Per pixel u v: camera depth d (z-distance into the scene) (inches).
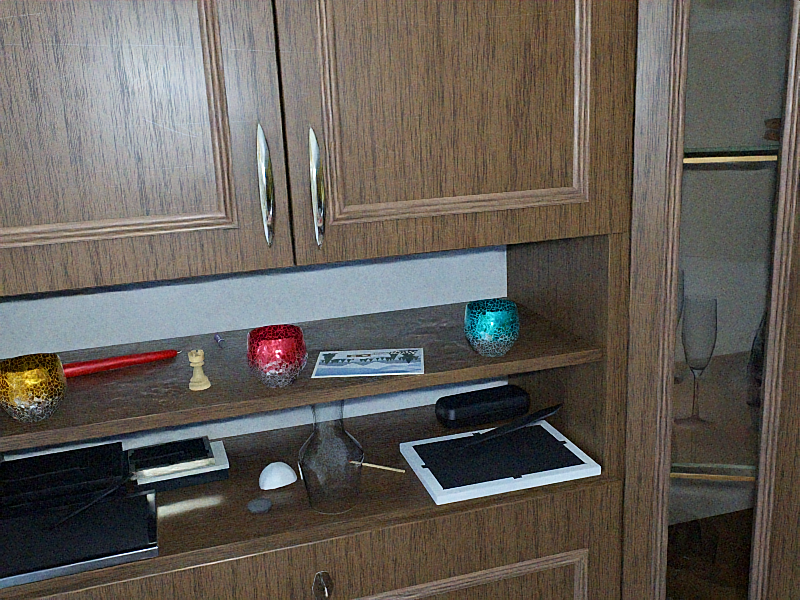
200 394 39.81
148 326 49.14
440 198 37.94
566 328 47.76
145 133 33.55
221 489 45.15
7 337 46.94
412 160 37.16
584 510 44.56
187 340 48.91
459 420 51.27
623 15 38.58
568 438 49.17
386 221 37.46
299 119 35.25
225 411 38.51
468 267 54.45
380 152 36.64
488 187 38.56
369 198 36.98
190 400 39.07
